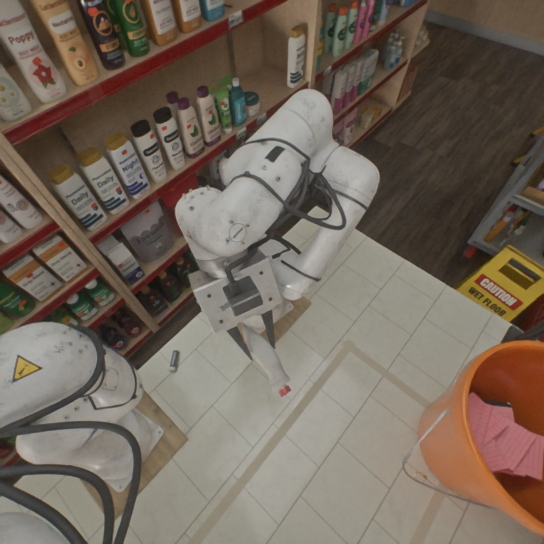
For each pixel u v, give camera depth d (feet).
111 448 1.829
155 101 4.222
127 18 2.665
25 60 2.312
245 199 1.272
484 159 8.142
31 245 3.036
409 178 7.830
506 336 2.587
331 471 2.162
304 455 2.212
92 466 1.929
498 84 9.862
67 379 1.007
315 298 2.829
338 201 1.652
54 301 3.579
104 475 1.910
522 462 1.861
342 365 2.525
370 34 5.784
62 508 2.077
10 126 2.426
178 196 4.418
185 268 5.351
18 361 0.925
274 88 4.936
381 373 2.488
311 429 2.294
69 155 3.758
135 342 5.370
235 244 1.303
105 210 3.698
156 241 4.462
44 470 0.775
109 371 1.229
